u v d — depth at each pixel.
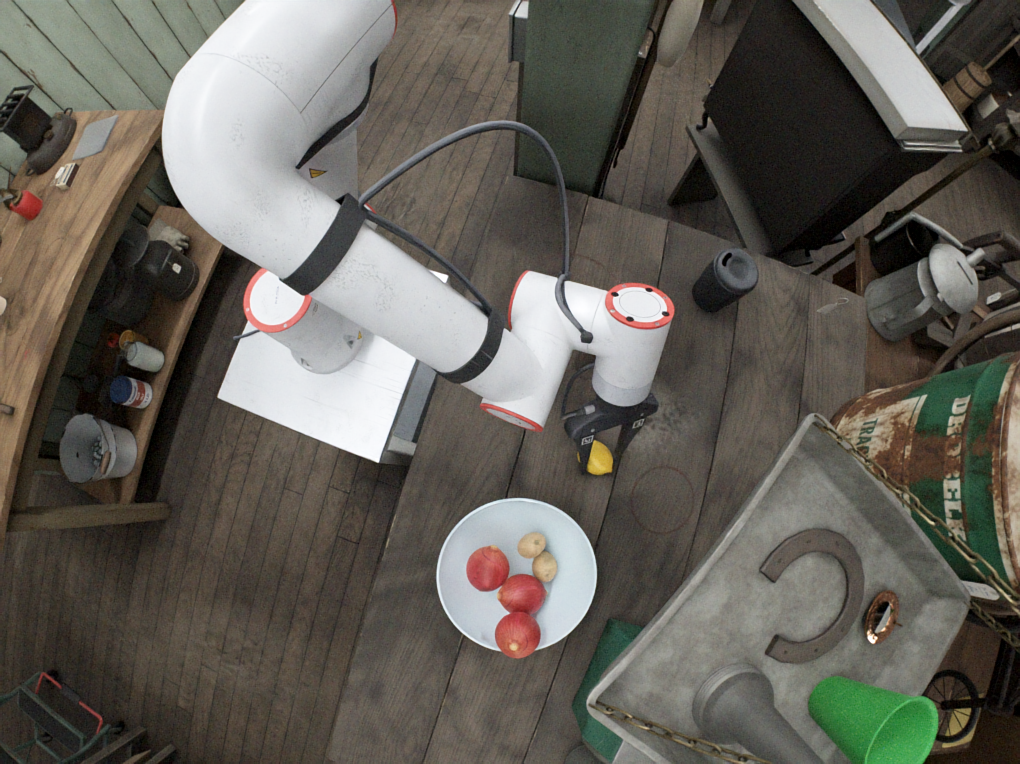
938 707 0.665
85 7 0.903
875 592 0.327
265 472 1.541
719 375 0.809
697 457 0.779
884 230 0.824
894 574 0.330
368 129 1.843
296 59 0.243
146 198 1.483
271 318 0.606
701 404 0.798
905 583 0.327
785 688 0.313
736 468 0.774
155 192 1.609
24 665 1.325
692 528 0.753
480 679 0.702
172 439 1.564
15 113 0.741
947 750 0.655
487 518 0.712
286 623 1.428
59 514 0.953
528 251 0.860
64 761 0.942
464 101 1.871
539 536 0.692
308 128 0.279
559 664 0.707
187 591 1.443
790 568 0.336
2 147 0.857
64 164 0.930
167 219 1.547
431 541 0.753
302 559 1.478
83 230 0.876
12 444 0.763
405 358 0.812
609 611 0.726
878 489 0.310
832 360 0.815
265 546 1.486
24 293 0.844
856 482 0.326
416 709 0.689
